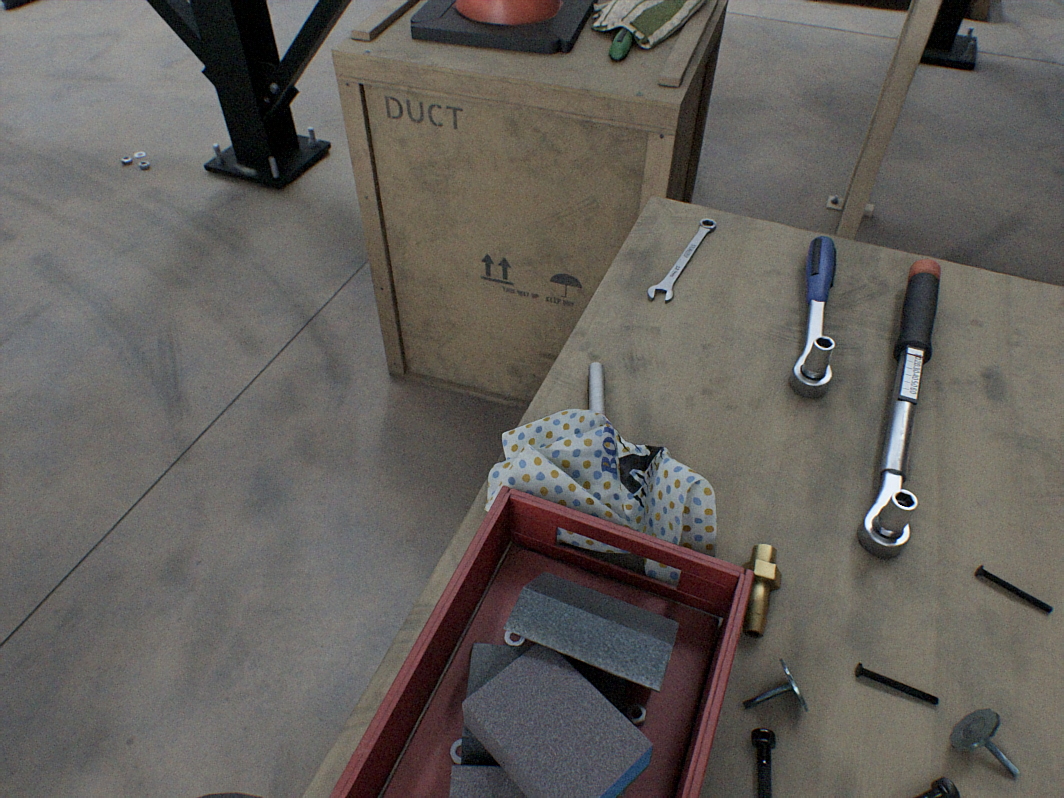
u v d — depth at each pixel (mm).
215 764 1285
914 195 2527
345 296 2140
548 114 1299
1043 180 2600
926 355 781
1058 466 713
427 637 517
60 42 3316
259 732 1321
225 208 2438
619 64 1314
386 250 1644
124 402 1854
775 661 580
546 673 495
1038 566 639
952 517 673
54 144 2709
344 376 1922
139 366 1940
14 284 2164
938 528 665
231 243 2308
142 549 1571
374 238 1622
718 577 561
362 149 1473
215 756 1294
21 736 1313
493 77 1285
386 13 1421
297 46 2263
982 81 3129
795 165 2654
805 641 592
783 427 744
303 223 2385
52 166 2606
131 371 1927
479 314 1700
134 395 1870
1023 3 3737
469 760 497
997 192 2545
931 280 843
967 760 532
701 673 561
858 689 566
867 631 598
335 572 1538
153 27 3438
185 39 2431
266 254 2272
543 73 1286
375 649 1427
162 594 1501
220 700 1359
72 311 2085
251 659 1412
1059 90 3078
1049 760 533
